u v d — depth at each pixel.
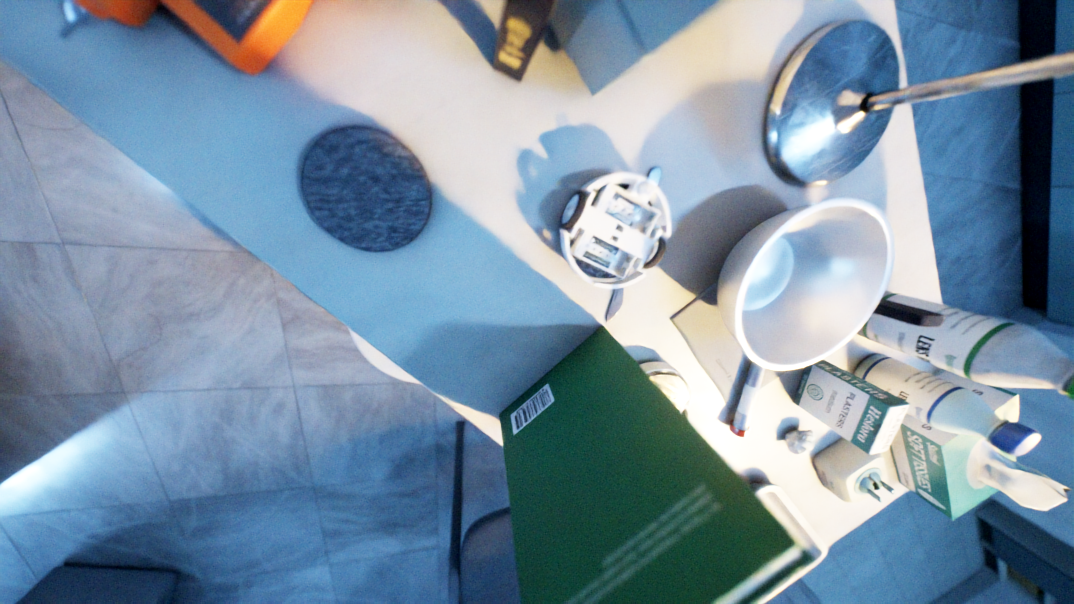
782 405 0.430
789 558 0.139
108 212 0.808
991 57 1.155
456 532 0.922
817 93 0.269
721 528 0.149
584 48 0.199
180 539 1.178
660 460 0.190
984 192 1.374
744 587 0.140
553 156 0.262
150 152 0.211
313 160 0.220
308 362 1.044
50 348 0.886
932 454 0.441
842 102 0.269
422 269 0.272
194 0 0.172
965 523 2.562
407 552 1.433
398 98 0.227
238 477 1.137
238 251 0.895
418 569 1.485
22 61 0.186
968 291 1.580
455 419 1.236
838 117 0.274
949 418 0.348
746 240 0.284
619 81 0.252
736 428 0.403
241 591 1.321
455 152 0.247
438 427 1.233
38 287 0.833
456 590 0.836
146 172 0.796
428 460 1.278
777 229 0.254
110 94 0.198
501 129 0.247
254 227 0.237
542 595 0.182
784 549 0.131
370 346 0.606
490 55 0.229
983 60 1.153
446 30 0.220
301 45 0.207
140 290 0.880
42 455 0.979
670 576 0.149
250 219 0.235
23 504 1.019
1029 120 1.265
